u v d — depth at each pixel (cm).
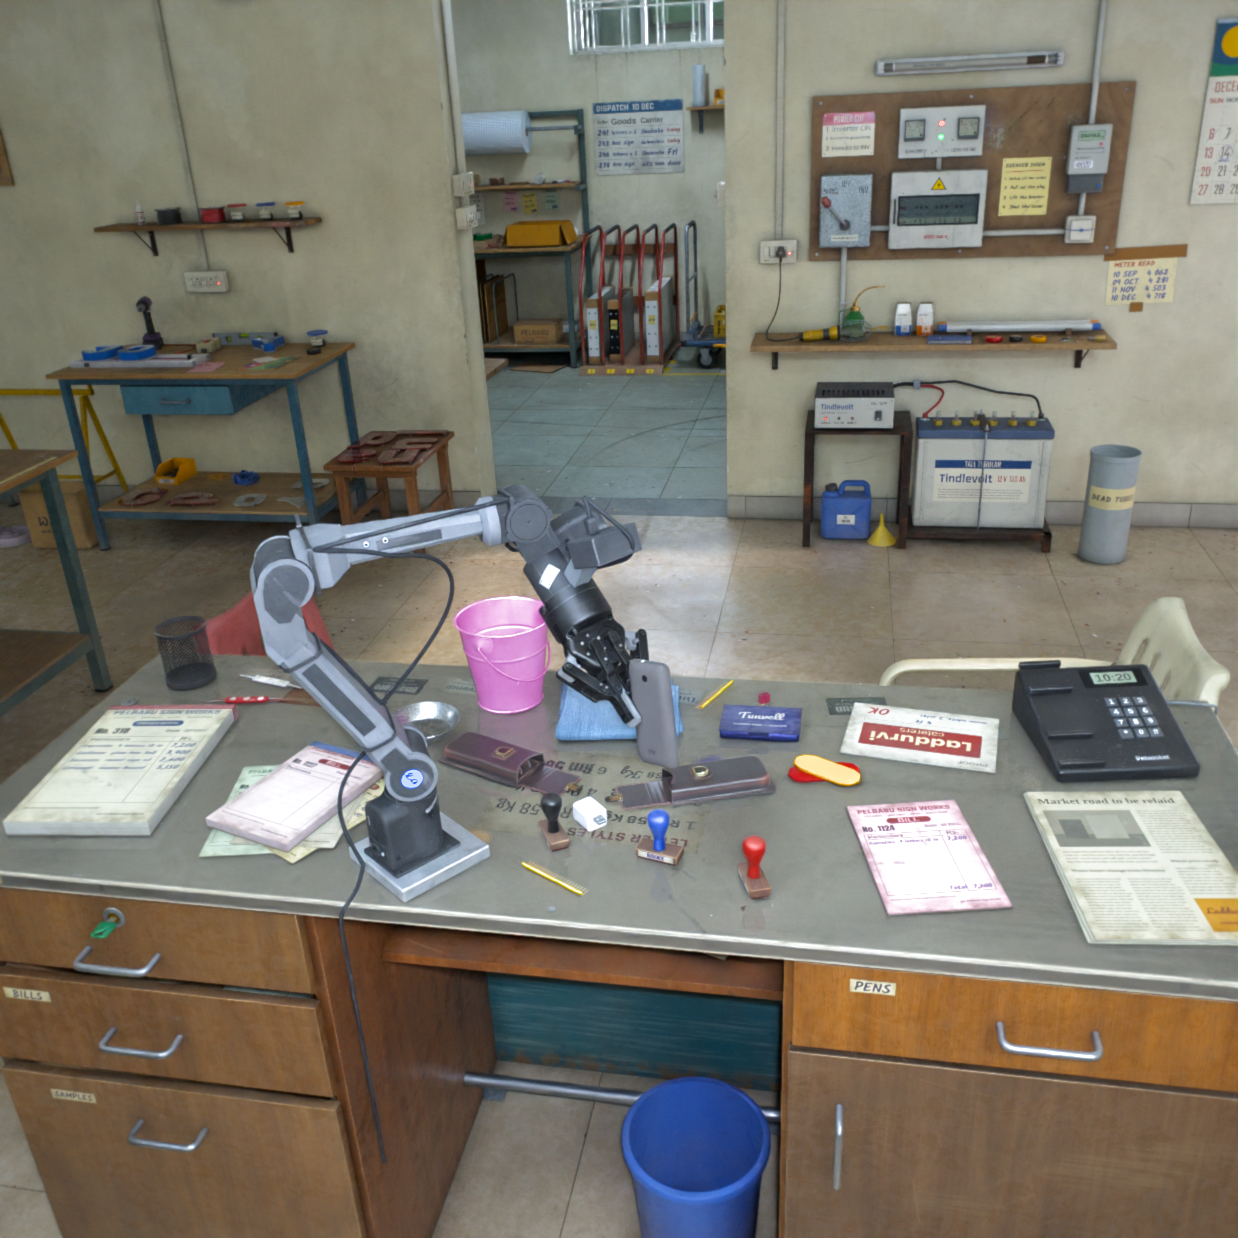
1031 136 419.4
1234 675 354.2
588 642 131.7
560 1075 222.6
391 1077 171.4
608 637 132.6
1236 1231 134.0
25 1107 167.4
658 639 396.3
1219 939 123.8
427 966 185.1
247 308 506.5
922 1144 137.6
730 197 449.4
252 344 500.3
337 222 482.9
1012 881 136.0
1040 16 404.9
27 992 156.6
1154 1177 132.9
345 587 452.1
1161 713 159.4
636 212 807.6
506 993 218.8
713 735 169.8
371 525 126.5
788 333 464.8
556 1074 222.9
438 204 471.8
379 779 161.8
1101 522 431.6
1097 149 412.0
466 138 777.9
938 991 127.6
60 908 148.5
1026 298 444.5
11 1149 212.7
